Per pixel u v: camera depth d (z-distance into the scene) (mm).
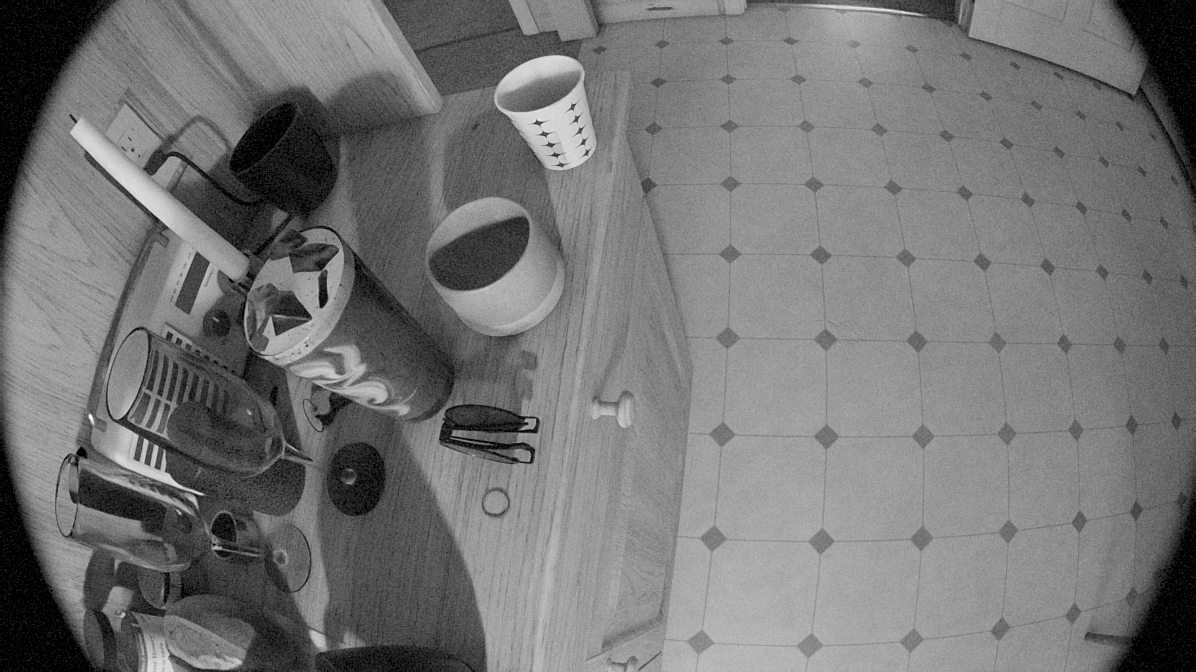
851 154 1421
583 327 393
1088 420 951
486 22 2154
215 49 429
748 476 1144
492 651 310
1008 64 1443
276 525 384
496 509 351
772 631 991
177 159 437
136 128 370
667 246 1428
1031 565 872
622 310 567
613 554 553
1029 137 1304
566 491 351
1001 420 1032
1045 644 772
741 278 1342
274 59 457
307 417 386
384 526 363
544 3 1868
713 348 1285
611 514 541
